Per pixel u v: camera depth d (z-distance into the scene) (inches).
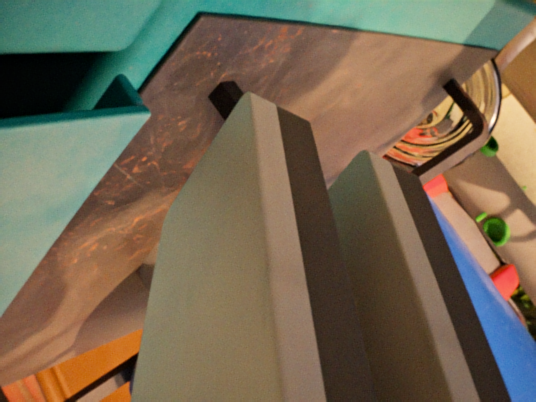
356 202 2.83
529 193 35.52
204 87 6.98
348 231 2.80
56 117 4.90
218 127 8.13
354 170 2.95
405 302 2.26
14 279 6.89
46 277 8.86
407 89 11.59
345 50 8.39
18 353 11.02
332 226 2.24
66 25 4.83
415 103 12.75
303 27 7.13
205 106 7.40
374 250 2.56
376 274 2.49
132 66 6.01
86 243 8.73
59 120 4.91
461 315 2.27
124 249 9.88
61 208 6.17
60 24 4.78
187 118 7.38
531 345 10.04
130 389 10.46
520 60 25.85
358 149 13.19
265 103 2.70
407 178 2.92
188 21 5.84
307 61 7.99
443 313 2.21
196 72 6.59
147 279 11.17
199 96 7.09
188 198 2.92
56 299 9.89
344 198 2.94
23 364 11.79
